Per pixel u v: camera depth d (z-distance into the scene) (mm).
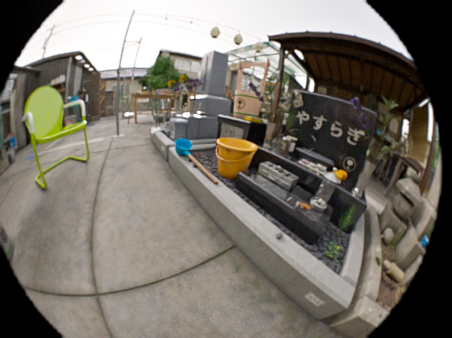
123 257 370
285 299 286
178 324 206
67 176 687
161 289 306
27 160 632
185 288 327
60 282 132
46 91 397
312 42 1261
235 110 1006
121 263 345
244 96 899
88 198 578
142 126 2629
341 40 776
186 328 198
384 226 307
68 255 253
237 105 969
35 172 547
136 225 525
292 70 3357
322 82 2896
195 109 1584
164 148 1165
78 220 426
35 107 325
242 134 903
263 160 799
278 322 208
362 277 188
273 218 512
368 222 445
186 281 352
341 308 117
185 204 714
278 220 495
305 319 188
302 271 267
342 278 205
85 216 465
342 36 637
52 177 607
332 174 379
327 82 2754
